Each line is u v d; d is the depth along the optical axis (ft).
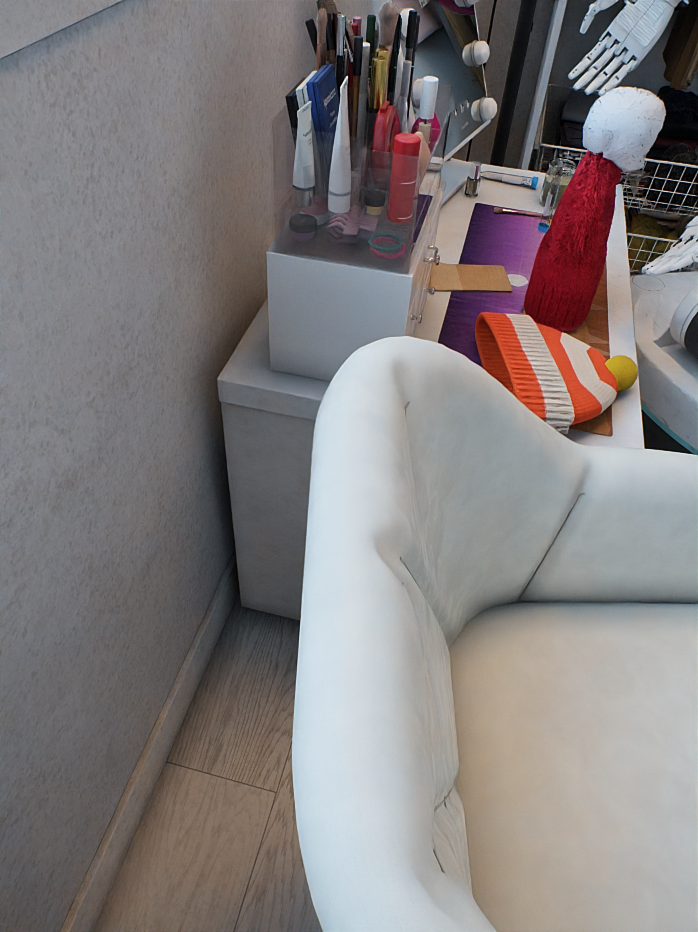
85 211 1.928
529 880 1.912
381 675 1.096
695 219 3.229
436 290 3.520
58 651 2.297
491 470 2.106
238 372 2.983
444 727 1.503
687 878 1.906
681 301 4.355
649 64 6.878
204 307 2.916
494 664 2.373
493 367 3.027
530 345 2.868
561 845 1.968
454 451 1.947
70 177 1.829
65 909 2.795
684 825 1.999
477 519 2.192
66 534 2.191
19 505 1.910
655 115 2.785
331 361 2.891
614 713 2.237
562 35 6.887
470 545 2.239
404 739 1.049
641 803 2.040
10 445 1.815
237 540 3.739
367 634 1.136
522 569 2.455
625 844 1.965
